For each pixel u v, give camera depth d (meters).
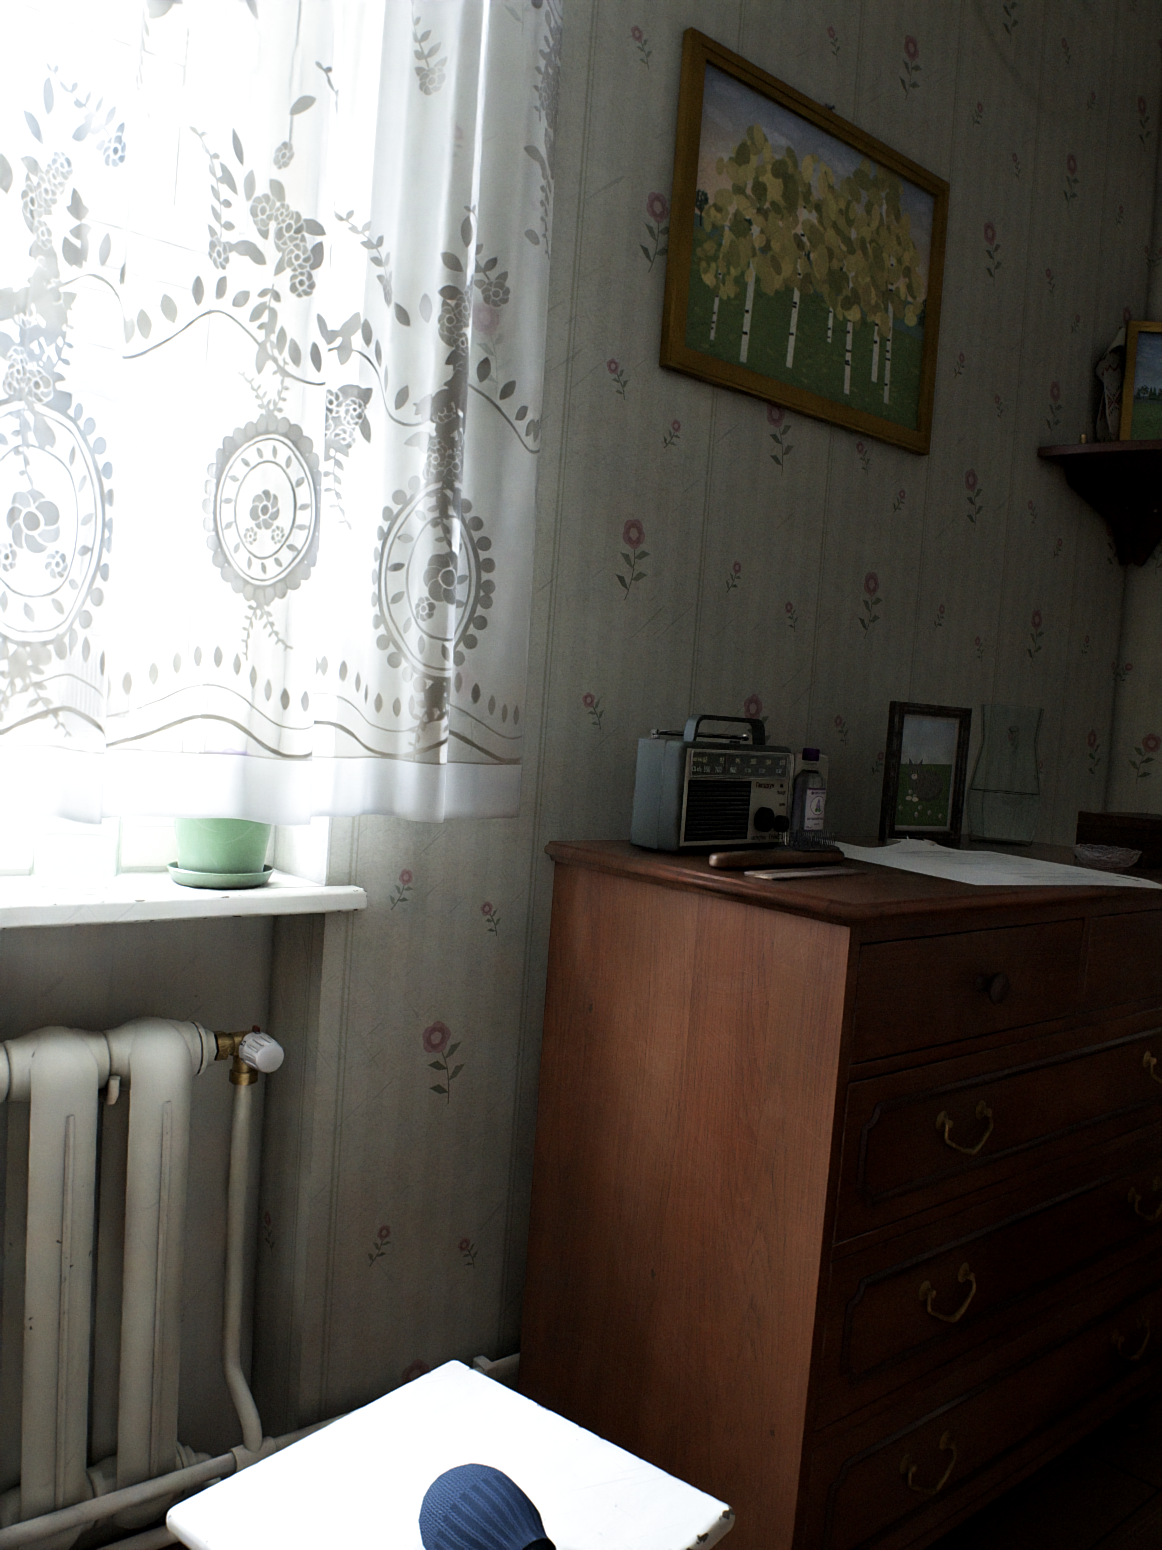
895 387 1.925
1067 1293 1.479
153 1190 1.236
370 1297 1.434
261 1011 1.452
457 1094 1.492
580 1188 1.412
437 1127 1.477
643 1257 1.325
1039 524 2.256
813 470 1.823
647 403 1.595
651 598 1.630
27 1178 1.232
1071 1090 1.433
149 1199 1.234
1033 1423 1.455
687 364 1.613
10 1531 1.151
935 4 1.925
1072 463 2.257
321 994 1.357
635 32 1.527
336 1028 1.373
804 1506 1.158
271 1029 1.453
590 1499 0.904
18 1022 1.269
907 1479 1.277
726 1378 1.224
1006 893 1.272
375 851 1.387
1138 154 2.396
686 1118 1.279
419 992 1.443
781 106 1.700
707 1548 0.873
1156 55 2.416
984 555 2.144
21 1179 1.231
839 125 1.770
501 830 1.501
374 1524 0.857
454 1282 1.514
